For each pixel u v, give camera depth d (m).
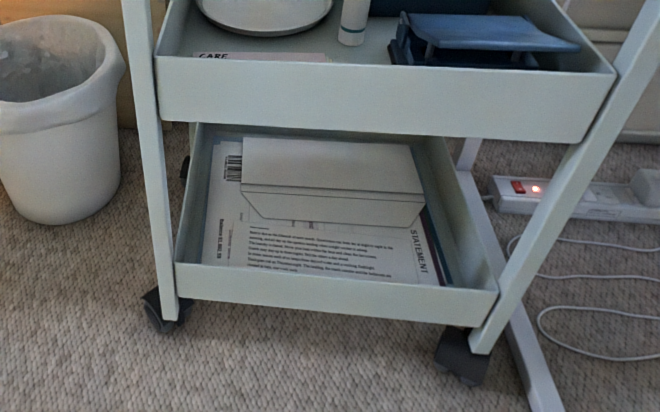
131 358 0.688
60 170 0.780
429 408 0.627
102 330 0.720
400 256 0.647
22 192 0.817
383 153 0.781
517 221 0.831
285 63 0.411
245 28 0.543
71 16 0.867
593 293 0.731
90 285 0.775
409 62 0.476
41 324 0.731
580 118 0.405
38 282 0.783
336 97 0.424
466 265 0.628
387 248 0.657
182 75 0.431
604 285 0.740
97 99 0.726
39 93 0.934
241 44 0.550
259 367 0.672
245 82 0.427
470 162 0.866
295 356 0.681
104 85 0.733
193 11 0.610
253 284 0.592
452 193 0.681
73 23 0.859
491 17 0.480
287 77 0.419
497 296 0.549
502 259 0.745
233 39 0.558
